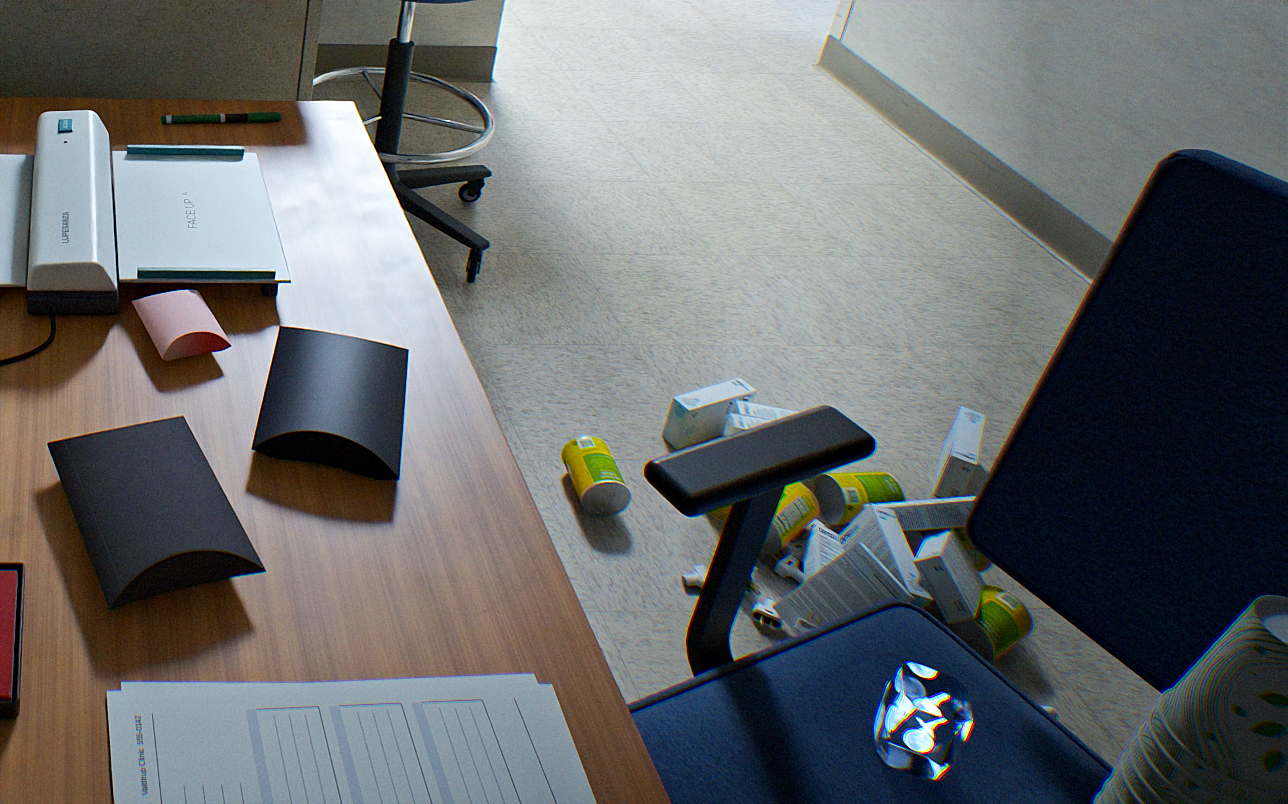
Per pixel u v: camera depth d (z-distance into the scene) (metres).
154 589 0.832
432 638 0.814
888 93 3.183
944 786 1.025
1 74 1.608
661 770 1.035
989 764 1.047
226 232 1.204
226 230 1.208
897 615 1.195
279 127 1.457
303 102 1.519
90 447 0.920
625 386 2.196
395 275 1.190
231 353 1.074
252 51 1.606
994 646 1.650
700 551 1.856
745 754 1.050
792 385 2.215
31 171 1.309
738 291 2.474
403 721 0.756
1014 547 1.114
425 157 2.355
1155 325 0.996
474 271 2.437
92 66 1.607
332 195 1.321
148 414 1.000
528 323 2.353
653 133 3.080
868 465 2.036
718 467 1.068
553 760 0.737
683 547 1.862
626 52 3.528
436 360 1.076
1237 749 0.788
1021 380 2.251
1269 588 0.939
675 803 1.010
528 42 3.568
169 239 1.190
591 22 3.722
